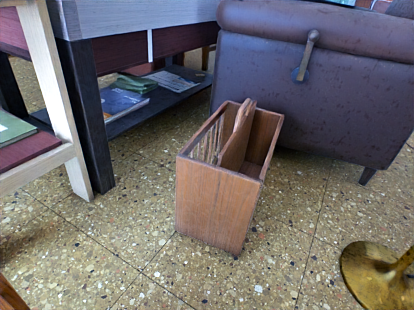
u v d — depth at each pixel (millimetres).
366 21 734
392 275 673
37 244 697
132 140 1169
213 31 1168
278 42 838
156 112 1101
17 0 461
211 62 2377
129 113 1068
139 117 1048
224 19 831
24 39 580
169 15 831
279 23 786
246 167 992
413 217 949
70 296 598
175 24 875
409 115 842
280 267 722
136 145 1140
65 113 640
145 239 750
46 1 542
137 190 911
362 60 794
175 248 737
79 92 645
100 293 612
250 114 812
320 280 701
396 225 905
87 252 695
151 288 635
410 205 1005
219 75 957
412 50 727
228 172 580
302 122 965
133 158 1060
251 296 646
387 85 811
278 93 930
